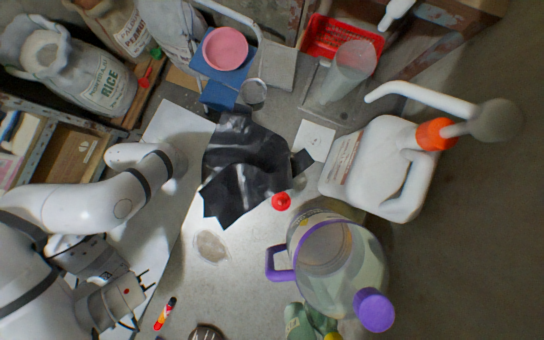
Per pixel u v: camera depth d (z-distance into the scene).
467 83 0.368
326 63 0.574
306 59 0.585
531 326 0.185
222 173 0.446
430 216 0.334
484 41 0.368
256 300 0.537
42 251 0.389
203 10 1.133
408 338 0.290
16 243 0.249
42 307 0.270
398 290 0.338
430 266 0.300
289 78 0.553
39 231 0.265
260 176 0.428
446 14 0.370
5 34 0.870
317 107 0.571
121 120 1.331
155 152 0.415
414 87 0.205
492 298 0.218
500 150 0.269
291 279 0.319
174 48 1.109
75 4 0.968
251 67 0.584
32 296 0.259
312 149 0.558
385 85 0.218
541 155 0.226
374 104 0.575
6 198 0.268
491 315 0.214
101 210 0.278
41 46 0.940
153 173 0.380
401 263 0.354
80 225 0.272
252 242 0.548
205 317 0.534
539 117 0.241
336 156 0.483
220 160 0.535
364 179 0.323
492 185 0.262
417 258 0.327
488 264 0.233
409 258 0.342
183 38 1.011
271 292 0.538
